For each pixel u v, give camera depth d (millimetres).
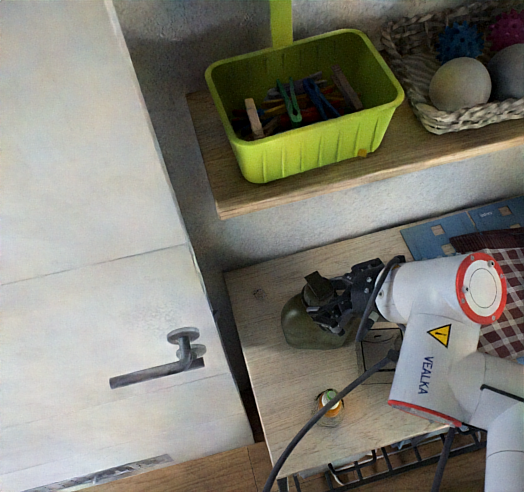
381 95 600
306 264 1100
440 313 567
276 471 547
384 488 1689
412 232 1128
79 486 1672
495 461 502
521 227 1121
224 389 1179
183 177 837
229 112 650
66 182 505
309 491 1693
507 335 992
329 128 553
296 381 973
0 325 703
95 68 407
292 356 998
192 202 897
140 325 804
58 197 520
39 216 537
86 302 706
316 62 636
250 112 597
